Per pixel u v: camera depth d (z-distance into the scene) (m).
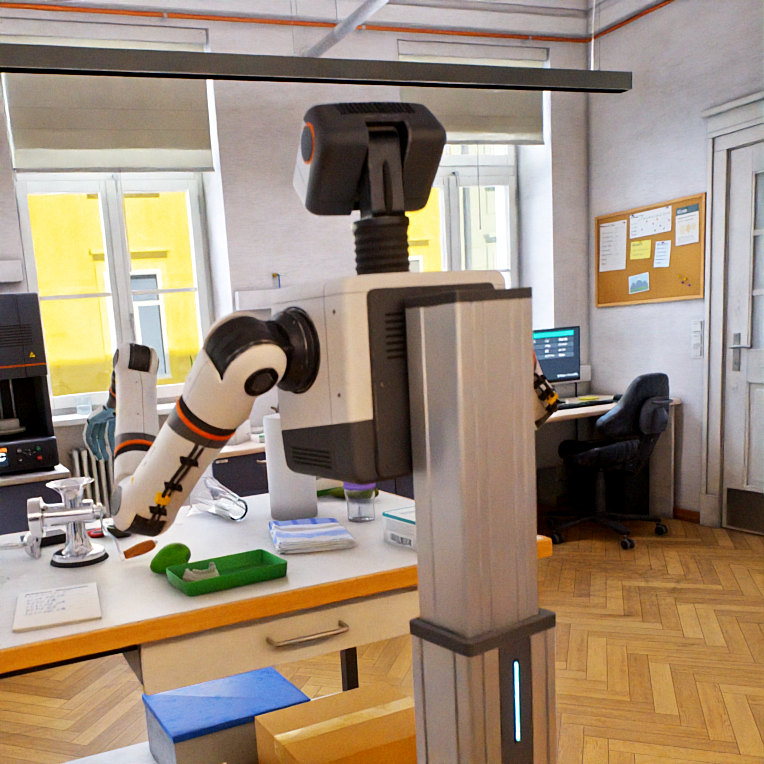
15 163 3.950
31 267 4.287
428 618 1.047
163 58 3.307
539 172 5.143
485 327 0.942
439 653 1.017
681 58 4.427
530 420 0.999
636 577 3.881
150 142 4.169
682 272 4.596
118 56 3.242
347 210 1.111
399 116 1.062
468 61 4.766
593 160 5.095
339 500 2.150
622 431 4.229
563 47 4.951
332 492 2.183
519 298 0.965
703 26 4.281
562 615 3.474
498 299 0.947
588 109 5.075
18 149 3.946
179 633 1.351
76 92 4.002
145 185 4.444
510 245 5.361
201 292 4.641
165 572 1.590
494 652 0.992
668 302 4.725
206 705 2.066
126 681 3.171
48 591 1.523
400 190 1.073
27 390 3.888
